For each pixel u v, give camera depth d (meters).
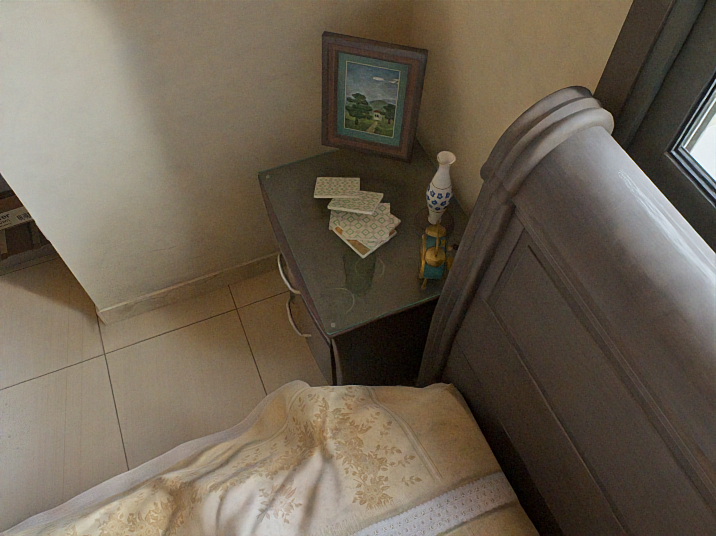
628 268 0.713
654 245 0.701
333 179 1.405
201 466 1.156
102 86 1.217
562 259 0.795
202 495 1.031
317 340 1.491
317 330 1.432
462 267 1.055
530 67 1.015
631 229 0.719
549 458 0.988
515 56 1.046
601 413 0.824
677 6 0.703
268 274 1.949
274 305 1.888
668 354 0.675
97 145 1.324
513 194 0.852
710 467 0.651
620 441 0.802
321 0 1.256
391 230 1.314
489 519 0.943
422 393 1.141
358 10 1.311
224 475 1.068
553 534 1.052
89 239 1.541
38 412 1.696
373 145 1.384
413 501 0.947
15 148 1.251
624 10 0.782
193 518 1.035
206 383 1.747
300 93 1.432
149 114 1.313
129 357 1.789
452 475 0.979
